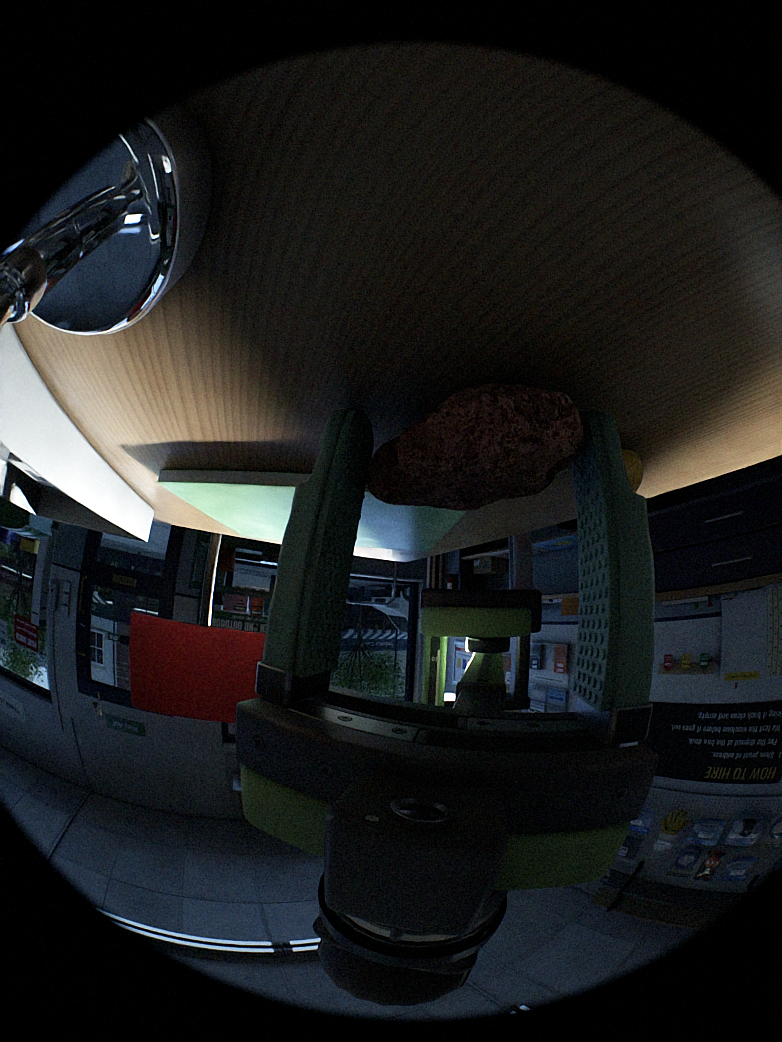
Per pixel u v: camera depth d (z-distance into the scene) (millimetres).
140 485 180
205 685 325
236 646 368
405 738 61
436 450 87
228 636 365
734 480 918
